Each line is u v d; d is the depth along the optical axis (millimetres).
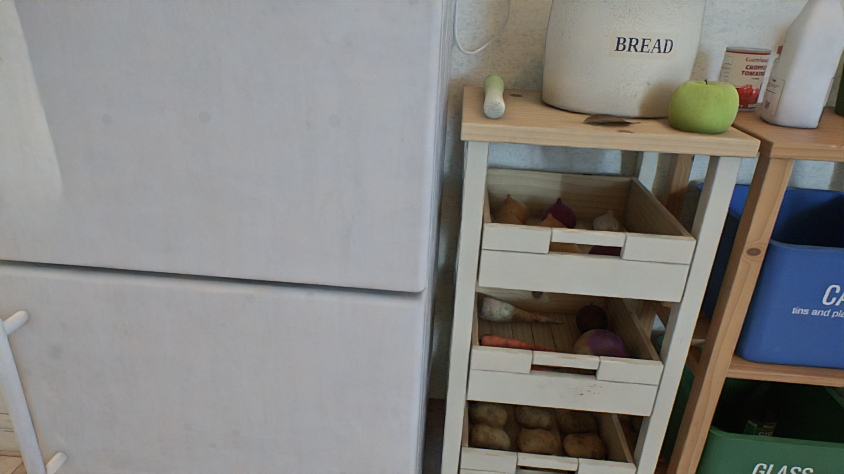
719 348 971
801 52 878
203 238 703
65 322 774
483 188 901
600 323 1233
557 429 1336
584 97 938
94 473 885
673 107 861
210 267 719
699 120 832
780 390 1355
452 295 1439
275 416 807
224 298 736
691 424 1039
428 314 896
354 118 627
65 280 747
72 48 624
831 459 1068
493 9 1166
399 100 615
